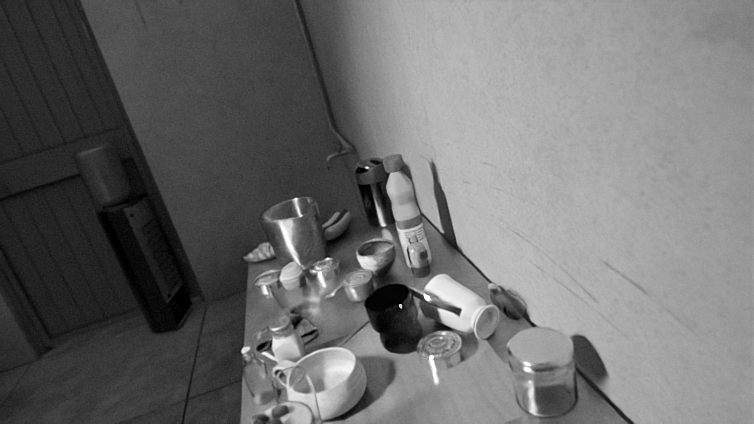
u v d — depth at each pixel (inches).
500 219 35.58
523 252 33.36
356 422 30.44
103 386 107.50
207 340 114.50
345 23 69.49
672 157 17.34
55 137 117.61
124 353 118.80
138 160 121.74
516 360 26.48
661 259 19.66
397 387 32.39
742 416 17.86
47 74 113.69
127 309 132.42
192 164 122.14
